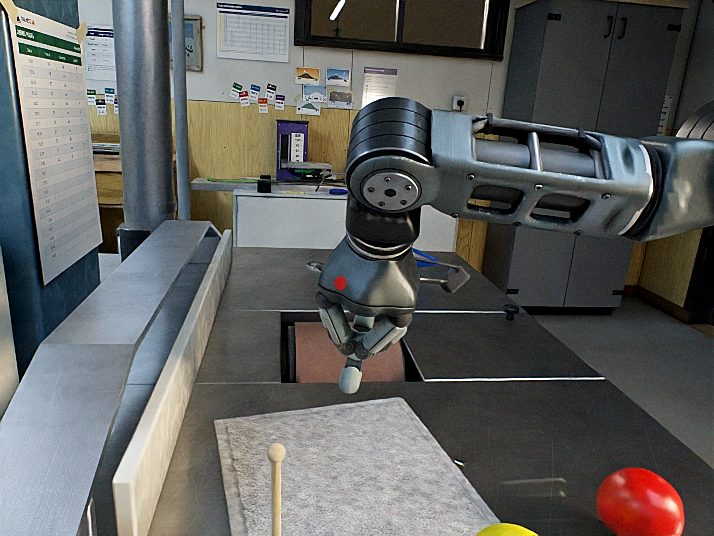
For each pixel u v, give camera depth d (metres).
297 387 0.660
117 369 0.455
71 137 0.697
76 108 0.714
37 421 0.407
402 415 0.605
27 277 0.607
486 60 3.382
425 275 0.505
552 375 0.732
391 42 3.347
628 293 4.005
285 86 3.271
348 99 3.339
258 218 2.821
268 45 3.187
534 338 0.854
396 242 0.424
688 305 3.499
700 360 2.959
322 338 0.764
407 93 3.378
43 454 0.386
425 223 2.950
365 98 3.349
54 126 0.643
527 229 3.254
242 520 0.439
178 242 0.830
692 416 2.374
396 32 3.345
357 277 0.450
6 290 0.582
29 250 0.600
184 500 0.463
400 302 0.454
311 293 0.998
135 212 1.071
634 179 0.357
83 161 0.740
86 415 0.416
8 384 0.590
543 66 2.980
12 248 0.596
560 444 0.576
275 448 0.354
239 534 0.424
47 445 0.392
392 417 0.599
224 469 0.498
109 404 0.426
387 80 3.337
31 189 0.585
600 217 0.376
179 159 1.415
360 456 0.528
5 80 0.547
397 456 0.532
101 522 0.433
